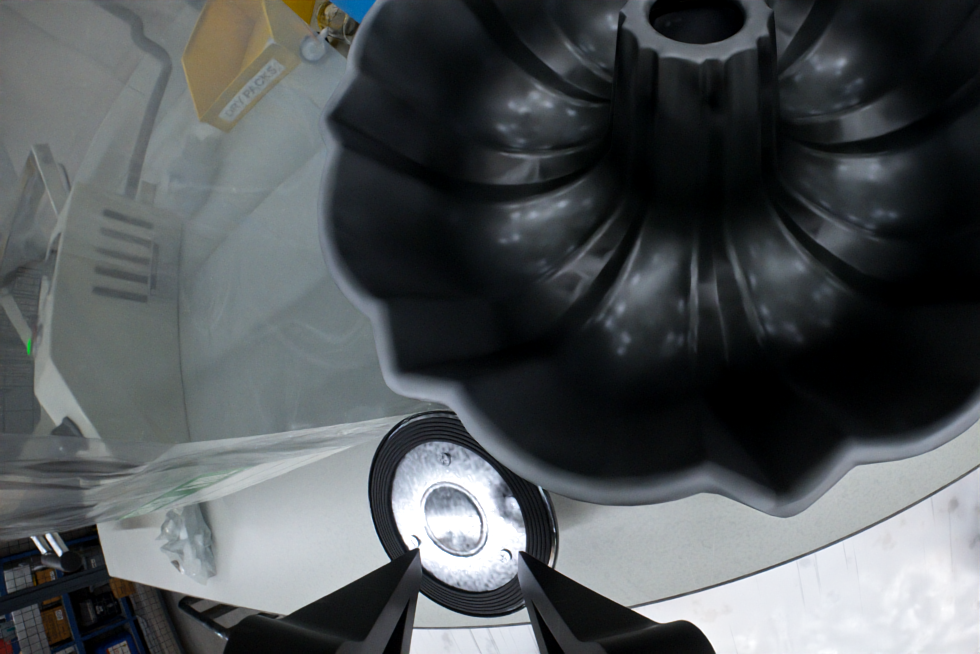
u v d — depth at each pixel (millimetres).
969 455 158
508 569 122
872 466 164
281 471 149
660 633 60
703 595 270
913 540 259
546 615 81
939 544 255
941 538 256
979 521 253
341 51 236
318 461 189
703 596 270
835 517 162
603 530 171
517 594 119
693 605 269
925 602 247
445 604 120
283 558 183
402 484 130
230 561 187
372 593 64
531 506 123
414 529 127
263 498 190
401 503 129
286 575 181
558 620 74
